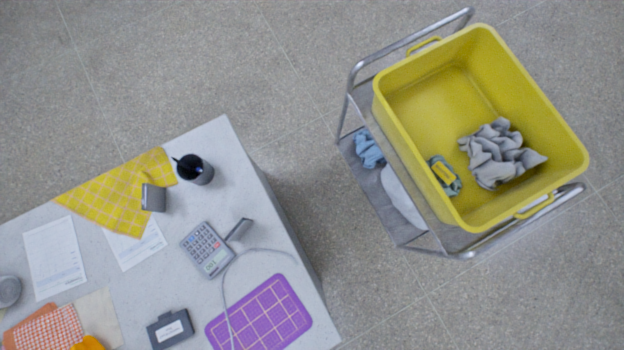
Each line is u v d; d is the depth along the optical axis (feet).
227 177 3.158
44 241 3.021
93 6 6.414
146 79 6.053
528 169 2.988
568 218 5.450
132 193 3.096
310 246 5.359
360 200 5.529
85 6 6.415
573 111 5.882
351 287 5.213
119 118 5.879
